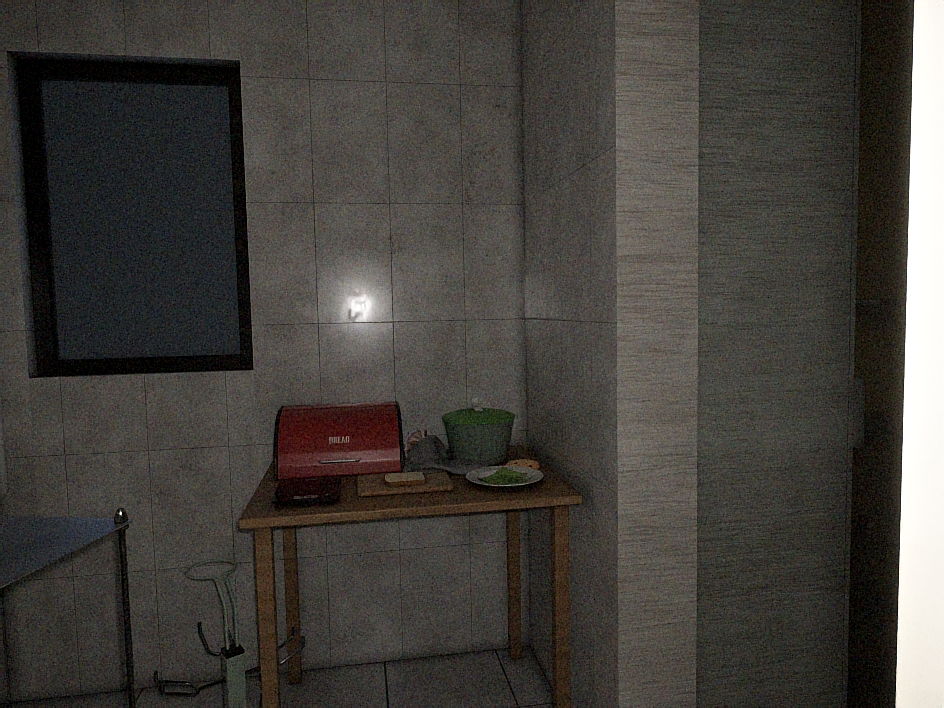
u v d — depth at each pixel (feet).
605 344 5.186
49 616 6.978
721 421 5.362
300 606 7.428
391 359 7.417
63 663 7.034
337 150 7.164
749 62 5.194
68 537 3.363
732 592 5.485
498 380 7.647
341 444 6.462
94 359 7.068
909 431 0.658
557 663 5.787
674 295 5.007
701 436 5.340
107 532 3.429
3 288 6.692
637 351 4.986
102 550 7.025
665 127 4.905
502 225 7.532
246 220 7.238
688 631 5.220
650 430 5.048
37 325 6.948
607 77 4.966
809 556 5.588
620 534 5.063
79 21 6.647
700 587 5.431
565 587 5.752
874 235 8.364
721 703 5.538
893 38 8.224
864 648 7.234
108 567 7.047
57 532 3.445
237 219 7.221
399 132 7.264
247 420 7.192
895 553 7.844
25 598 6.926
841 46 5.321
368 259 7.299
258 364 7.173
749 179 5.261
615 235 4.915
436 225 7.403
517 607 7.597
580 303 5.734
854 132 5.401
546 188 6.629
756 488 5.458
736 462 5.410
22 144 6.810
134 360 7.136
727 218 5.251
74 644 7.040
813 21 5.264
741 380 5.368
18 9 6.546
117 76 6.919
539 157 6.841
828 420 5.531
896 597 8.188
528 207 7.337
